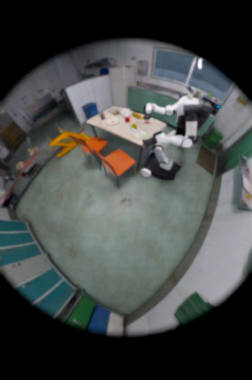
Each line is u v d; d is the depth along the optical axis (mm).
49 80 1509
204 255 788
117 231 1302
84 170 1714
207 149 1902
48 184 1630
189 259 962
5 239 557
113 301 839
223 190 1145
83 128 2268
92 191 1548
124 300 849
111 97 2274
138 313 646
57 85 1937
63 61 1142
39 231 1270
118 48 825
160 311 507
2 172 1438
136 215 1384
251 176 609
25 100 1395
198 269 703
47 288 527
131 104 2205
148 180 1598
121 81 1592
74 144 1905
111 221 1359
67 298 575
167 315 394
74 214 1404
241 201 607
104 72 1614
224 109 1021
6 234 625
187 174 1628
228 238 620
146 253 1166
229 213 807
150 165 1468
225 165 1405
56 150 1993
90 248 1205
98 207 1444
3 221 704
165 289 823
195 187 1522
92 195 1522
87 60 1353
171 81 1305
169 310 452
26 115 1852
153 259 1125
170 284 845
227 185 1089
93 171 1698
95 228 1322
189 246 1153
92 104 1745
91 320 408
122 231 1301
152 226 1314
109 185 1581
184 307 350
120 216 1385
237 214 665
